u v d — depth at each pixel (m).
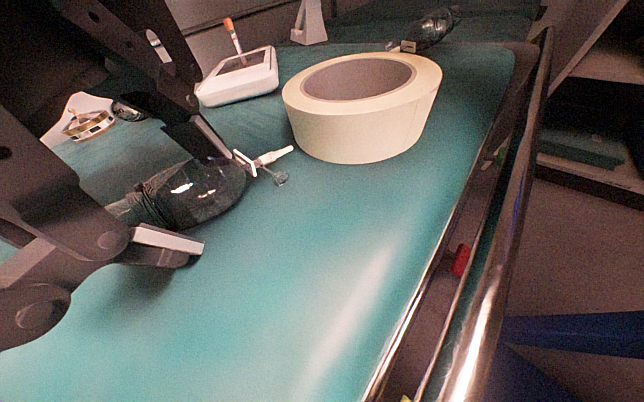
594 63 0.450
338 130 0.099
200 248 0.086
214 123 0.205
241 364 0.063
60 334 0.081
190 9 0.439
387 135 0.099
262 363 0.062
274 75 0.219
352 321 0.067
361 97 0.167
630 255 0.490
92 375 0.068
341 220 0.093
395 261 0.078
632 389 0.346
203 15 0.463
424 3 0.475
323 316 0.068
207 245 0.099
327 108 0.098
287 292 0.076
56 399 0.065
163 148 0.190
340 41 0.351
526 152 0.158
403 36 0.293
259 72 0.218
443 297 0.523
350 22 0.485
